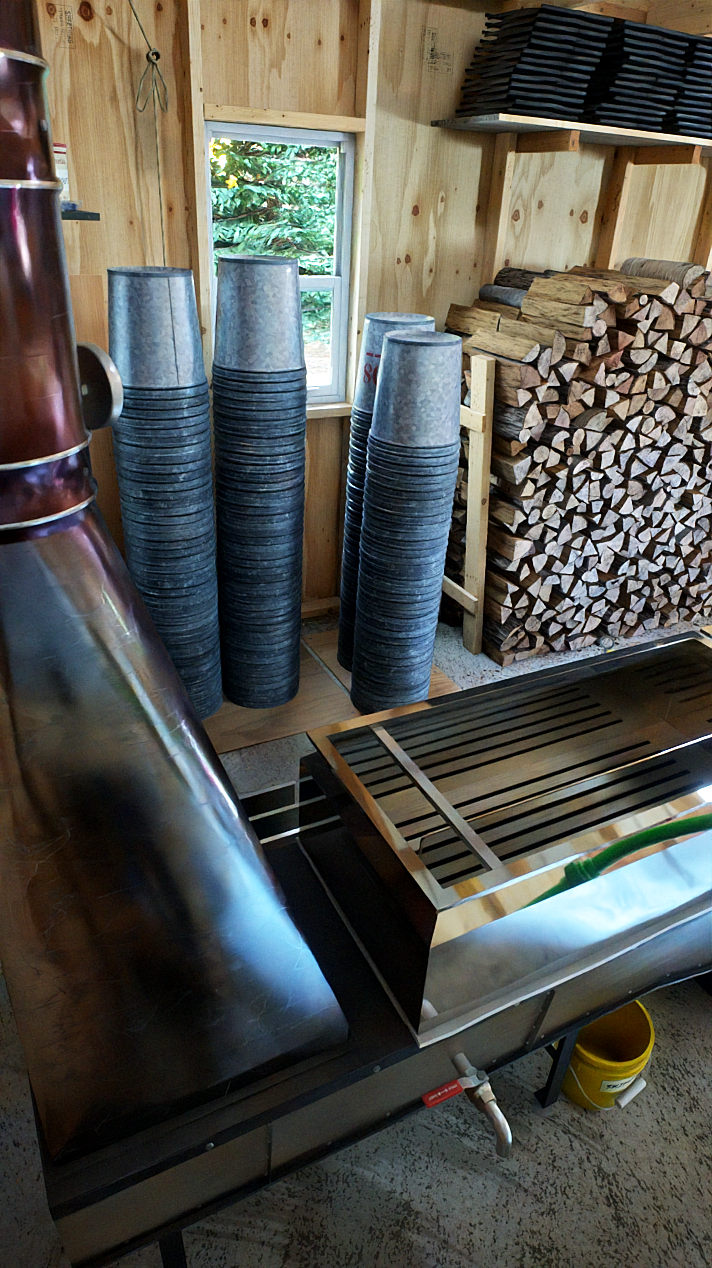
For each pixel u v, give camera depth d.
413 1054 1.177
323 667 3.185
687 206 3.544
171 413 2.204
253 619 2.693
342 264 2.939
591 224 3.361
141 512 2.360
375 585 2.599
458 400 2.337
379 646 2.707
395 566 2.526
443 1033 1.170
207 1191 1.136
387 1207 1.472
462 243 3.133
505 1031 1.320
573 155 3.169
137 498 2.346
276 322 2.209
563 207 3.261
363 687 2.837
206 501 2.432
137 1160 1.001
